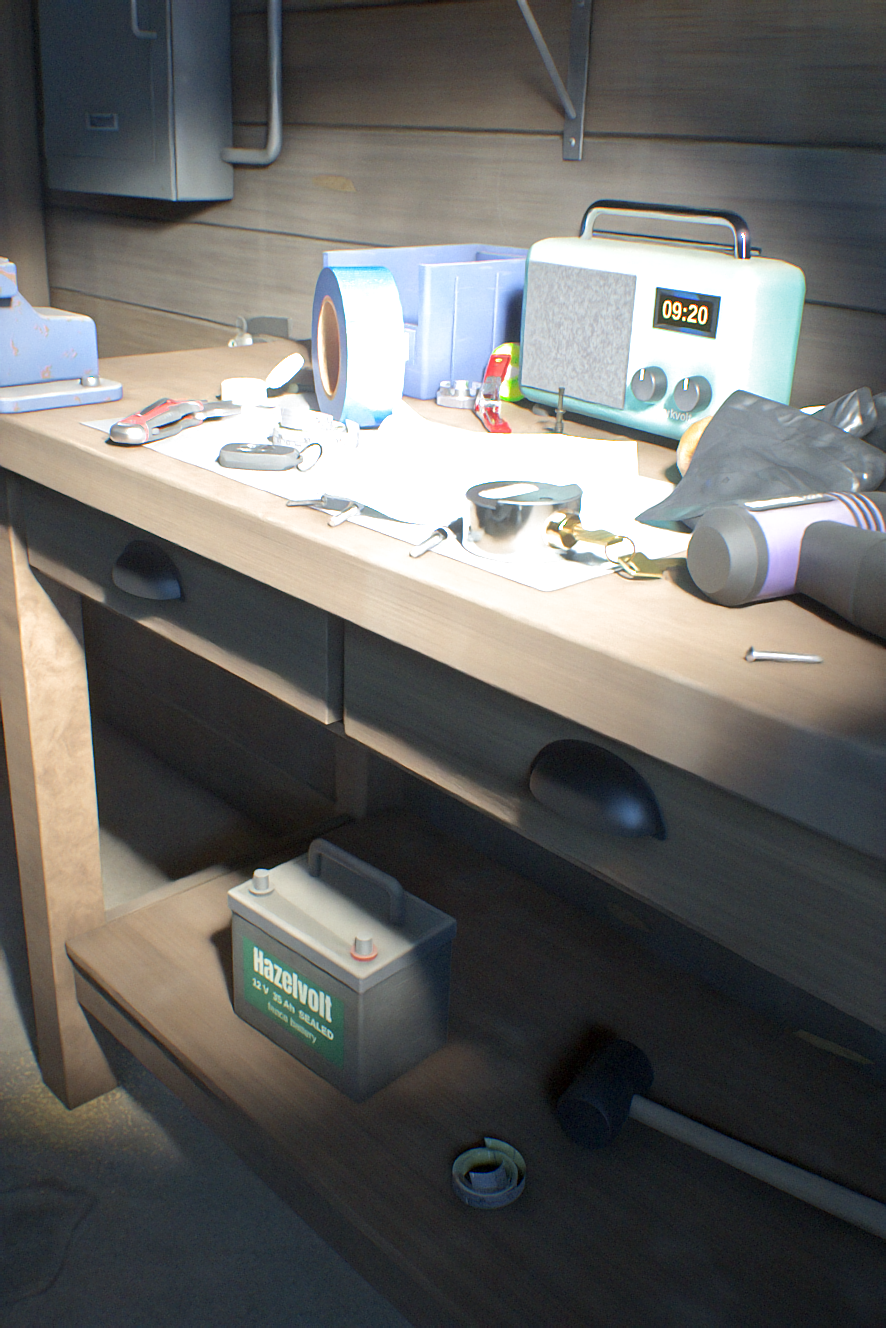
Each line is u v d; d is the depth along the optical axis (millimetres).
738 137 1195
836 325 1168
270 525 834
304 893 1280
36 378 1149
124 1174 1451
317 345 1101
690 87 1218
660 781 709
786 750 573
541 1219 1100
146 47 1687
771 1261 1062
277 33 1615
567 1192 1129
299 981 1233
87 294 2173
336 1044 1217
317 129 1633
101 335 2164
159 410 1027
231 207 1807
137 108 1738
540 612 685
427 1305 1064
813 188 1151
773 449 842
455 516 845
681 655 634
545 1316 1007
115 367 1324
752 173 1193
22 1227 1374
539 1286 1034
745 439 847
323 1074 1248
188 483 908
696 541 699
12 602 1288
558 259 1086
